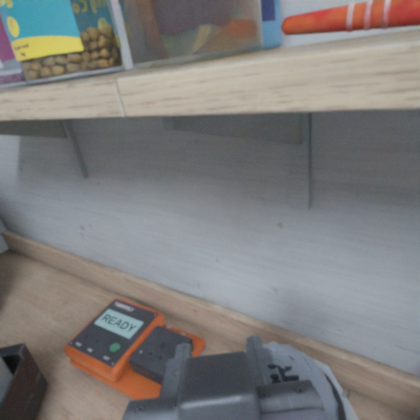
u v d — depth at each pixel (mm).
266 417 134
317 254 447
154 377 524
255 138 262
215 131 208
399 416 462
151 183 570
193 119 186
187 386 127
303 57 94
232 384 125
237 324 586
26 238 998
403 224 365
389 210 366
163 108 131
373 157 349
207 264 589
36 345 681
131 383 536
